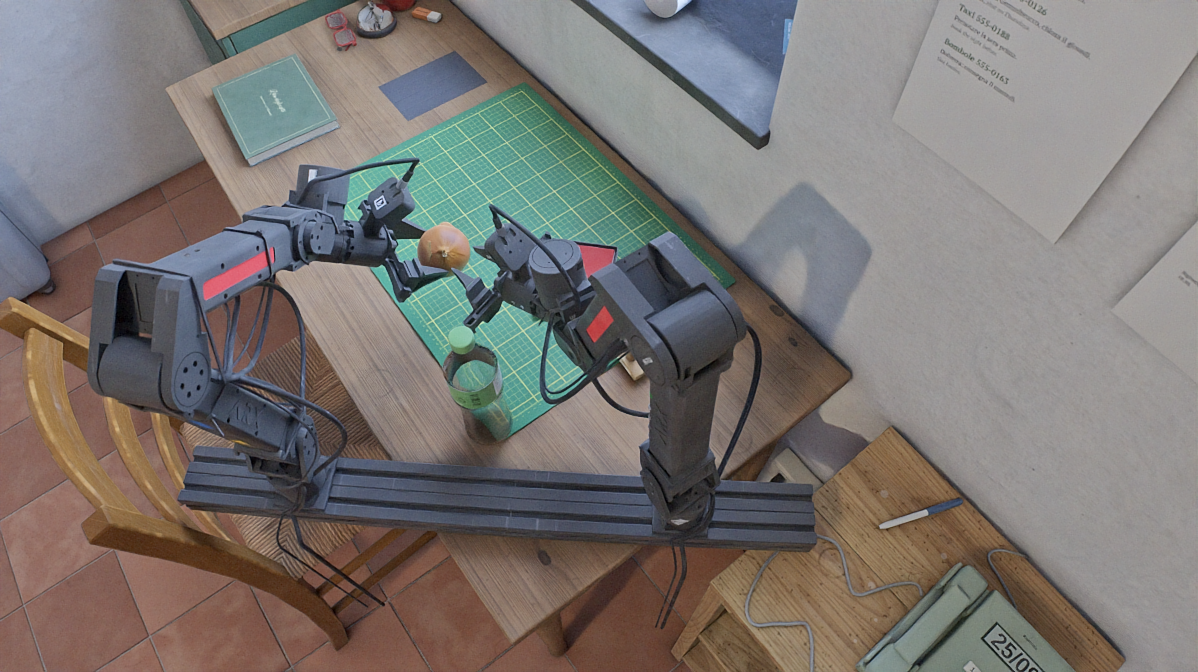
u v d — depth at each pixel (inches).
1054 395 30.89
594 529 35.85
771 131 37.91
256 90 54.48
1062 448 32.03
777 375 42.28
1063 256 26.99
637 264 25.65
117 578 63.63
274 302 80.30
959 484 39.95
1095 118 22.70
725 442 40.04
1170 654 32.16
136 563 64.46
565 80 53.43
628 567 64.98
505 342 43.31
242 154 51.97
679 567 64.95
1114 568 32.81
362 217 39.46
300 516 37.02
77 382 74.65
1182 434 26.20
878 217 34.48
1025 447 34.05
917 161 30.66
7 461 69.58
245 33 59.19
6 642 60.00
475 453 39.68
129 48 76.55
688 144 44.80
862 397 43.63
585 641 61.53
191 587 63.44
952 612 33.70
